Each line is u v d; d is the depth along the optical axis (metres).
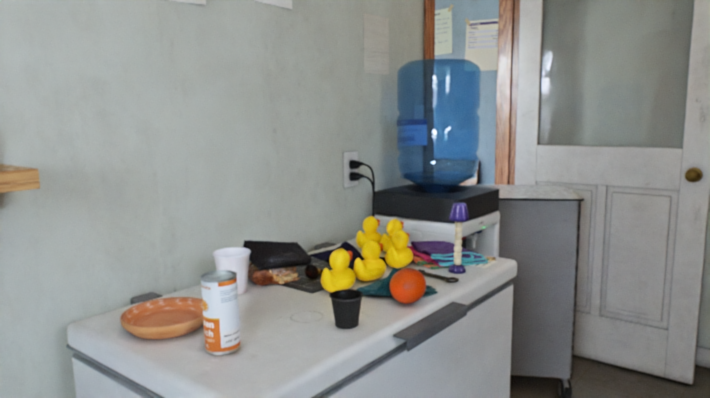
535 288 2.320
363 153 1.836
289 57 1.535
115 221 1.181
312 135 1.636
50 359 1.100
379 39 1.848
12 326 1.040
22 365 1.060
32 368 1.075
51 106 1.060
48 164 1.065
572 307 2.309
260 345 0.915
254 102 1.452
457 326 1.191
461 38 3.205
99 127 1.136
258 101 1.462
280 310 1.077
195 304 1.064
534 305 2.333
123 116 1.174
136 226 1.220
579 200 2.216
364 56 1.794
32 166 1.043
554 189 2.487
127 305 1.220
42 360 1.088
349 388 0.905
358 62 1.774
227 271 0.913
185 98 1.288
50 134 1.063
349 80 1.746
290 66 1.541
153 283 1.266
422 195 1.698
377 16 1.829
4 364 1.035
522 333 2.360
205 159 1.347
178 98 1.274
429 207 1.671
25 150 1.031
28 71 1.023
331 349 0.895
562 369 2.358
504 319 1.393
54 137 1.069
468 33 3.173
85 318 1.148
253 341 0.931
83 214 1.126
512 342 2.374
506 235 2.304
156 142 1.240
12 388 1.050
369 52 1.812
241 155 1.433
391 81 1.924
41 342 1.084
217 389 0.770
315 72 1.622
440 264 1.344
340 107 1.724
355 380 0.919
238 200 1.439
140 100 1.201
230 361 0.857
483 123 3.190
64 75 1.073
